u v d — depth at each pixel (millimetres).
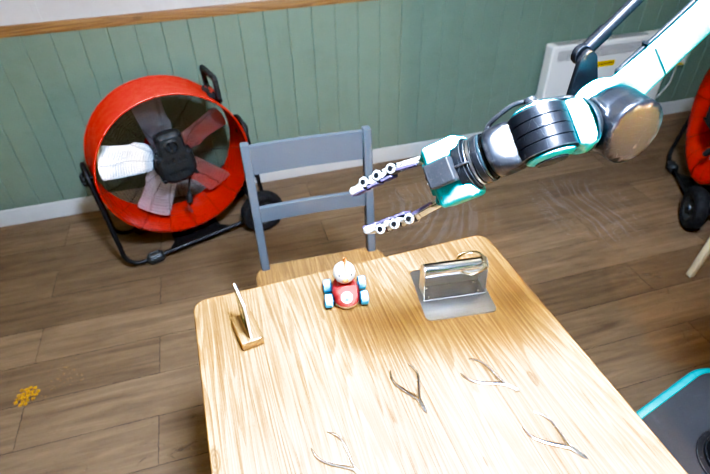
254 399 898
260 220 1501
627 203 2607
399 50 2597
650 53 602
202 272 2265
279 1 2294
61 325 2034
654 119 596
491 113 2991
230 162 2483
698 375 1508
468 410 872
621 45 2829
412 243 2393
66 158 2448
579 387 903
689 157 2692
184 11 2209
